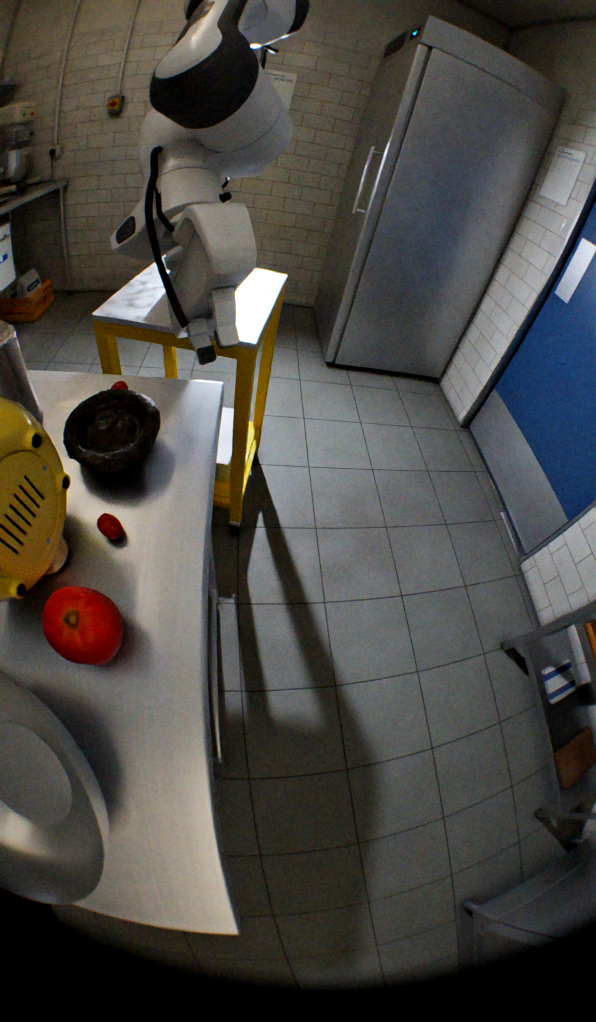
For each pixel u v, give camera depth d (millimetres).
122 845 83
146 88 1243
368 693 914
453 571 1306
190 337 360
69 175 1513
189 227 249
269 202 1978
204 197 277
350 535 1337
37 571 190
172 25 946
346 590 1170
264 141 270
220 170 303
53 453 214
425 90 989
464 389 1968
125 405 345
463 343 1991
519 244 1468
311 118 1589
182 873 79
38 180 1369
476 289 1767
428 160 1243
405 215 1445
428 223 1478
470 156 1220
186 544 290
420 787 675
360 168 1559
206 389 434
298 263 2330
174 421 385
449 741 804
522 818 532
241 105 208
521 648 1087
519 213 1430
